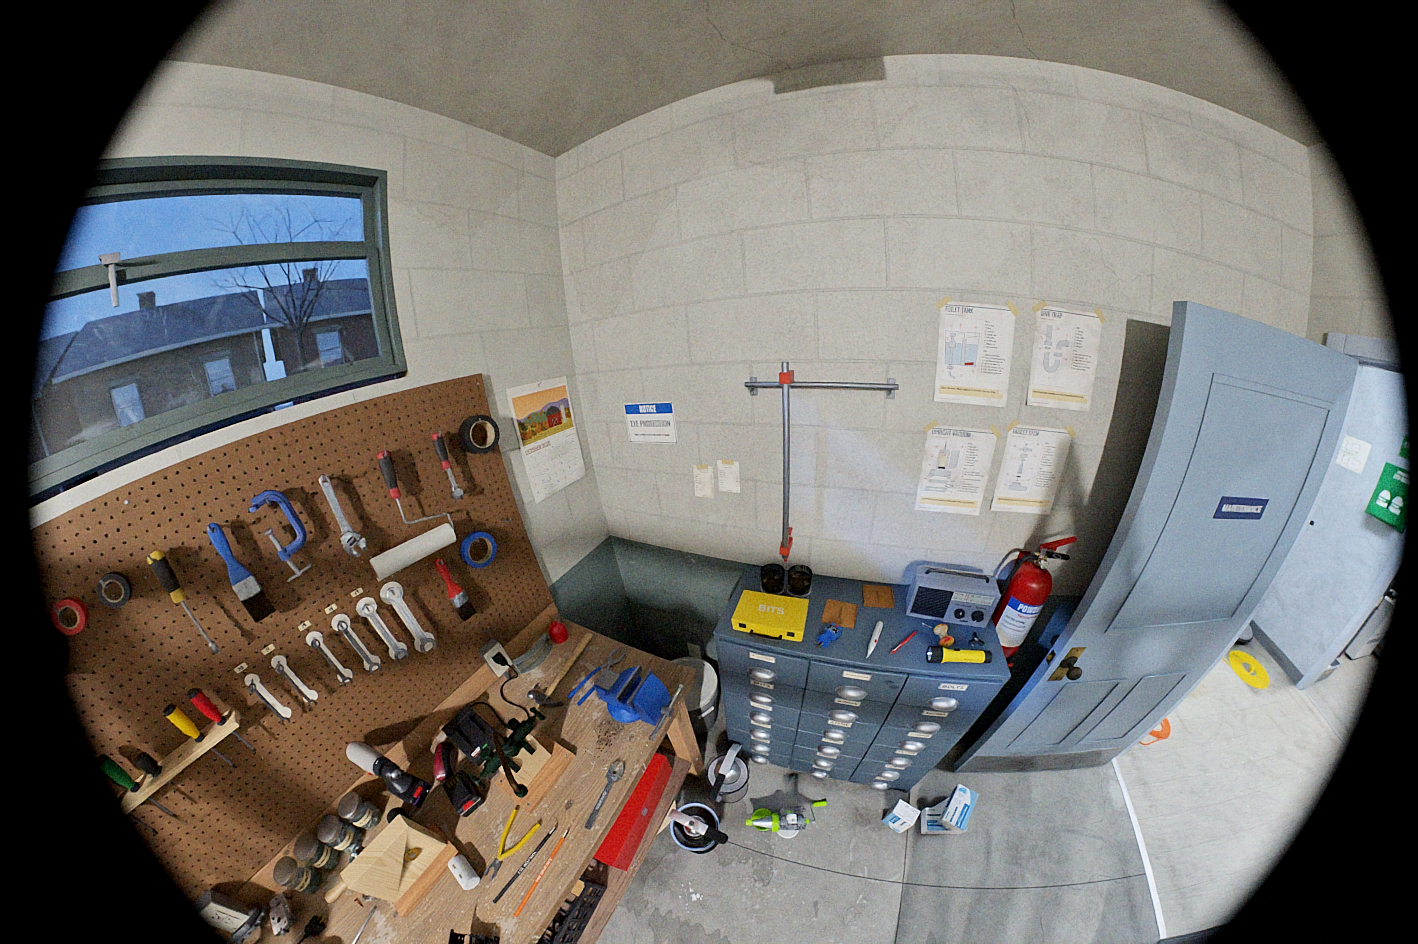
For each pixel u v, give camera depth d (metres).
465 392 0.805
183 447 0.193
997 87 0.404
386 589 0.596
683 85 0.641
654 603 1.603
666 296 0.993
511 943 0.219
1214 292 0.315
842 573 1.124
